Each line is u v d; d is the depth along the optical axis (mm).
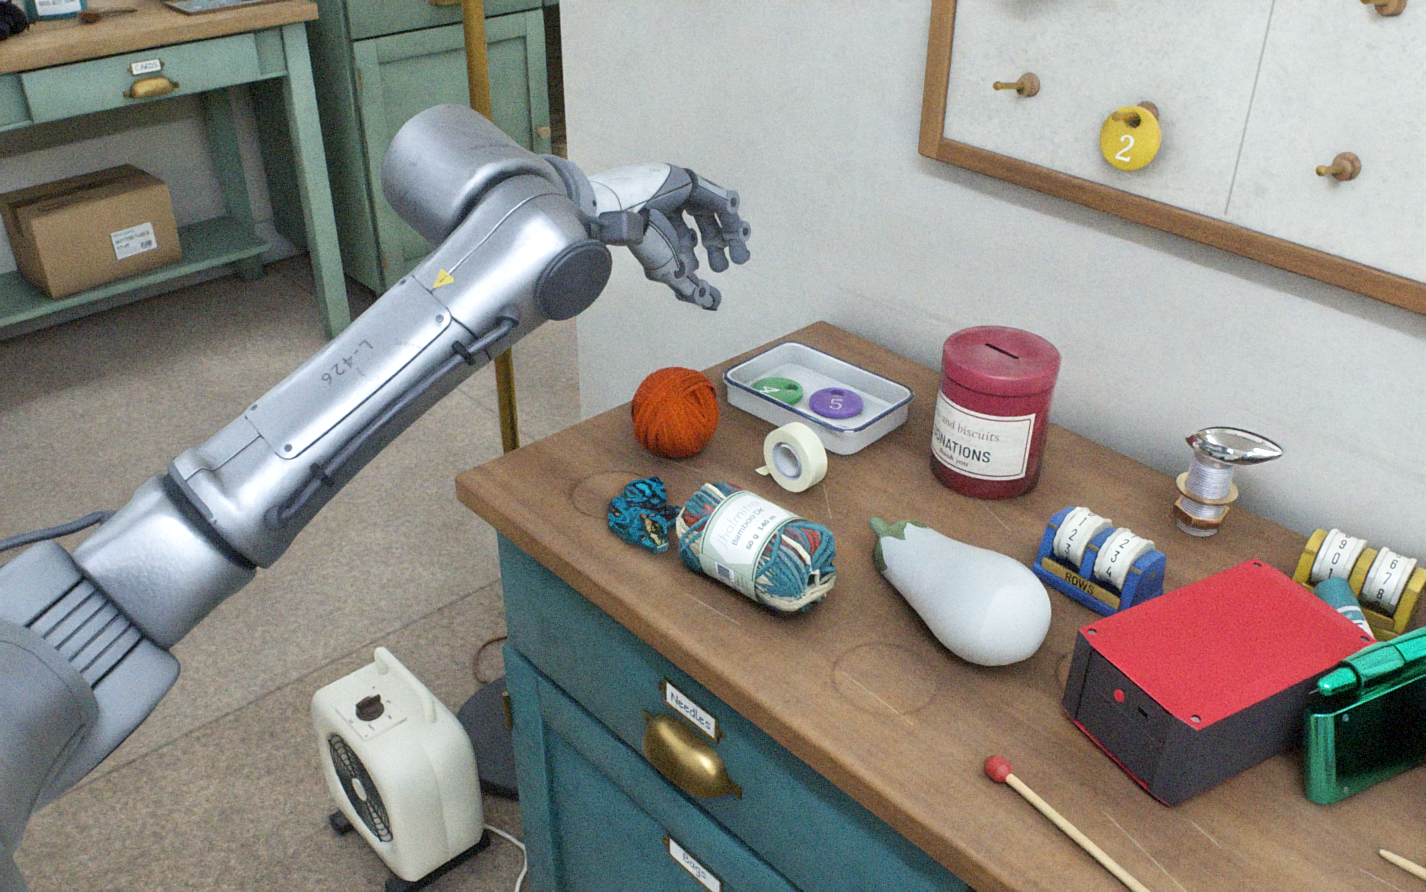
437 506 2364
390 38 2711
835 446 1062
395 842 1526
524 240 632
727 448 1073
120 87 2369
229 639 2024
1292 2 828
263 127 3153
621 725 1014
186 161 3111
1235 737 713
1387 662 719
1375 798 731
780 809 874
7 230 2802
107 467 2473
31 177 2868
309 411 614
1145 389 1055
